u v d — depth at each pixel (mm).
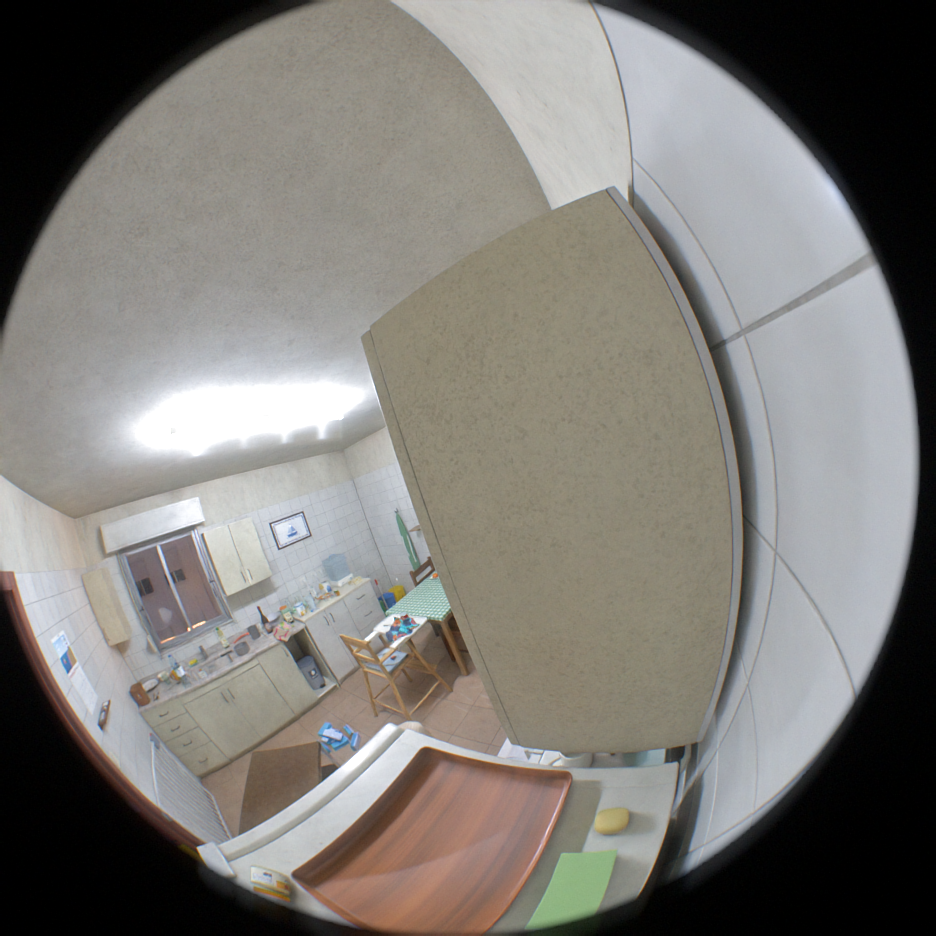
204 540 2022
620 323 180
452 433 274
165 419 893
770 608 99
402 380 294
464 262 233
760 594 121
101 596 859
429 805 219
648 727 199
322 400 1727
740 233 57
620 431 197
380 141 315
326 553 3372
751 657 113
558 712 265
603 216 161
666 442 178
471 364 251
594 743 241
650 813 89
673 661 186
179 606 1720
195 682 1225
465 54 112
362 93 187
